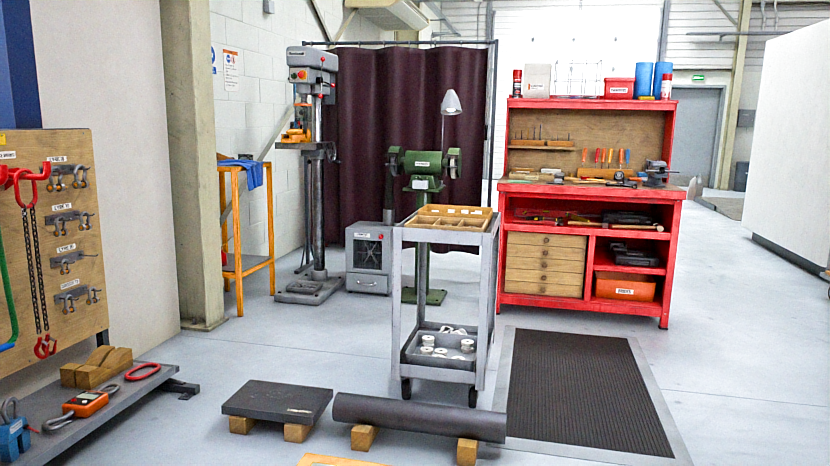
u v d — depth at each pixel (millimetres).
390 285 4159
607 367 2987
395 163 3940
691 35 11334
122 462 2102
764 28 11153
